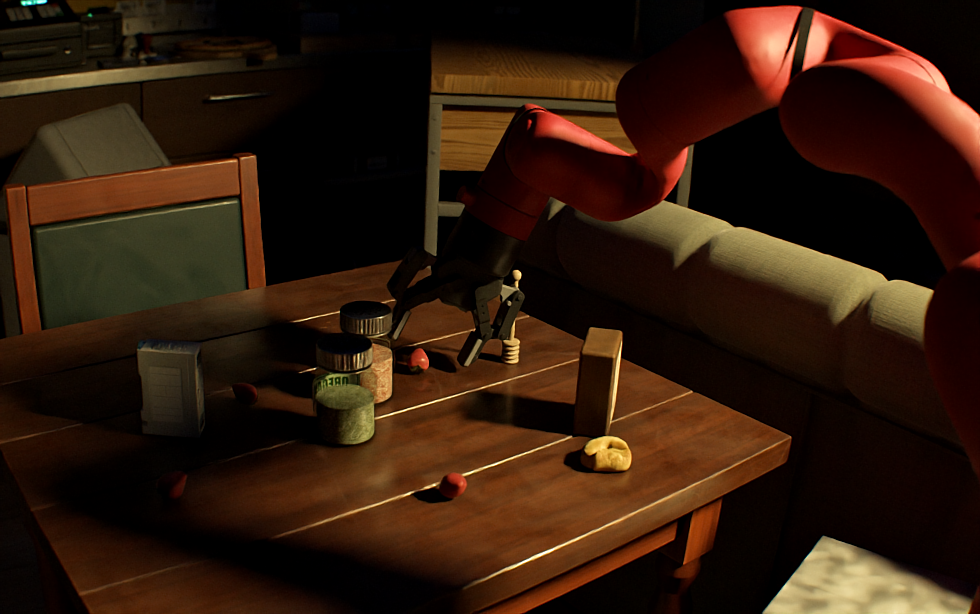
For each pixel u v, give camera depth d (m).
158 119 2.589
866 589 0.864
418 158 3.342
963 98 4.493
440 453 0.943
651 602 1.080
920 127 0.604
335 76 3.536
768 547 1.238
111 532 0.764
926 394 0.945
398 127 3.445
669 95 0.791
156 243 1.469
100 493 0.823
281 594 0.712
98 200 1.402
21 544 1.909
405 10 3.486
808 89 0.648
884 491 1.077
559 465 0.932
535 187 0.973
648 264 1.238
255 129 2.790
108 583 0.697
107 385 1.027
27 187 1.331
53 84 2.354
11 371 1.037
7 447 0.874
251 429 0.962
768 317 1.101
